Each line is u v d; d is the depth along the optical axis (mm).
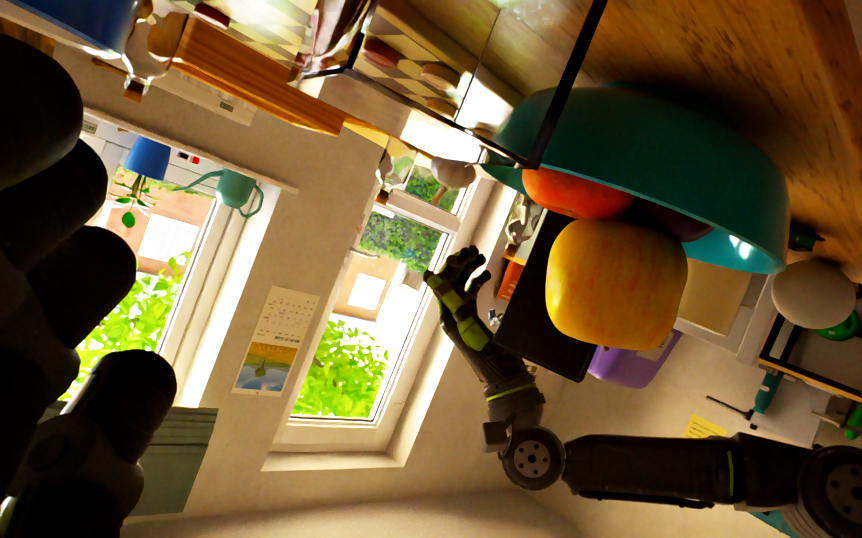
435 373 3266
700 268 571
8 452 72
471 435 3614
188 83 1780
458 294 734
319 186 2356
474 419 3582
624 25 255
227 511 2553
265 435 2563
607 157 269
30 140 52
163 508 2241
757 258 346
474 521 3433
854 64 248
